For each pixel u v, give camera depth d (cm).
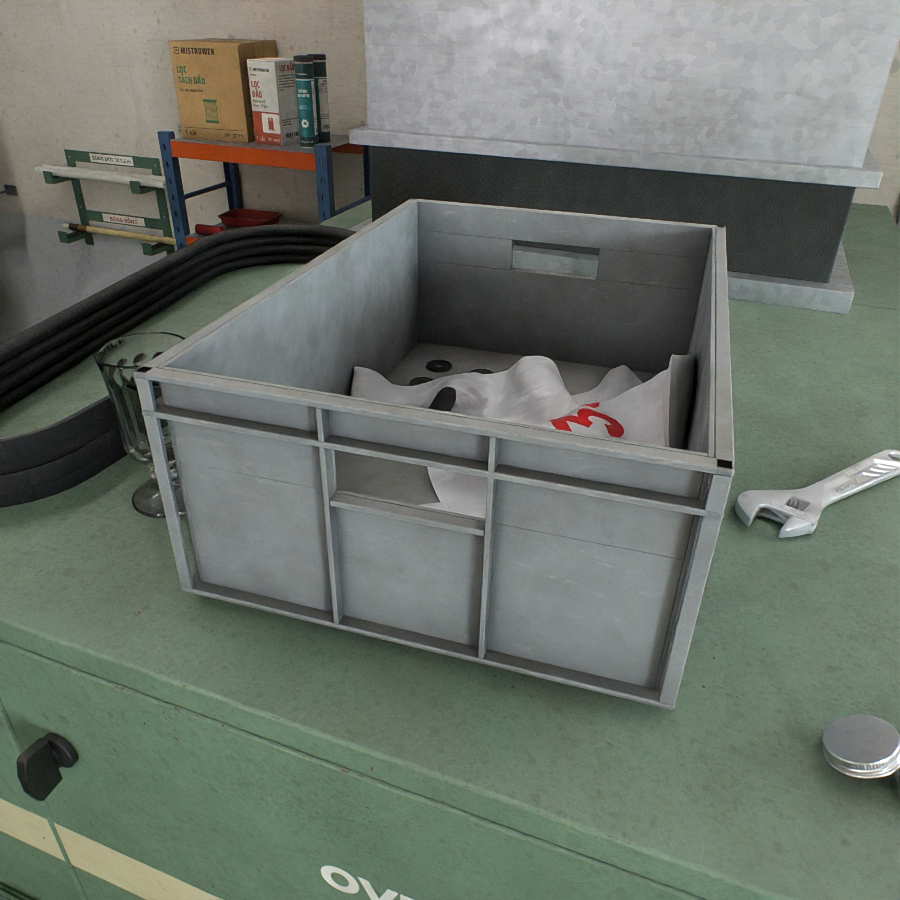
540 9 98.4
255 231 110.4
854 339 92.3
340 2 220.1
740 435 71.1
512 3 99.3
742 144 97.4
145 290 92.1
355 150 237.1
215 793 49.1
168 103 256.7
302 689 44.0
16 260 319.2
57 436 58.9
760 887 34.6
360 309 68.1
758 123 95.7
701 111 97.3
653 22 94.5
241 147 217.8
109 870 62.4
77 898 68.8
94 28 253.3
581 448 35.5
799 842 36.4
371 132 112.5
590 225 74.0
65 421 59.3
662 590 39.2
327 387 64.1
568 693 44.1
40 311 328.8
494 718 42.5
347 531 43.9
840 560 55.2
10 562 53.4
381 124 113.6
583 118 102.9
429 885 44.8
